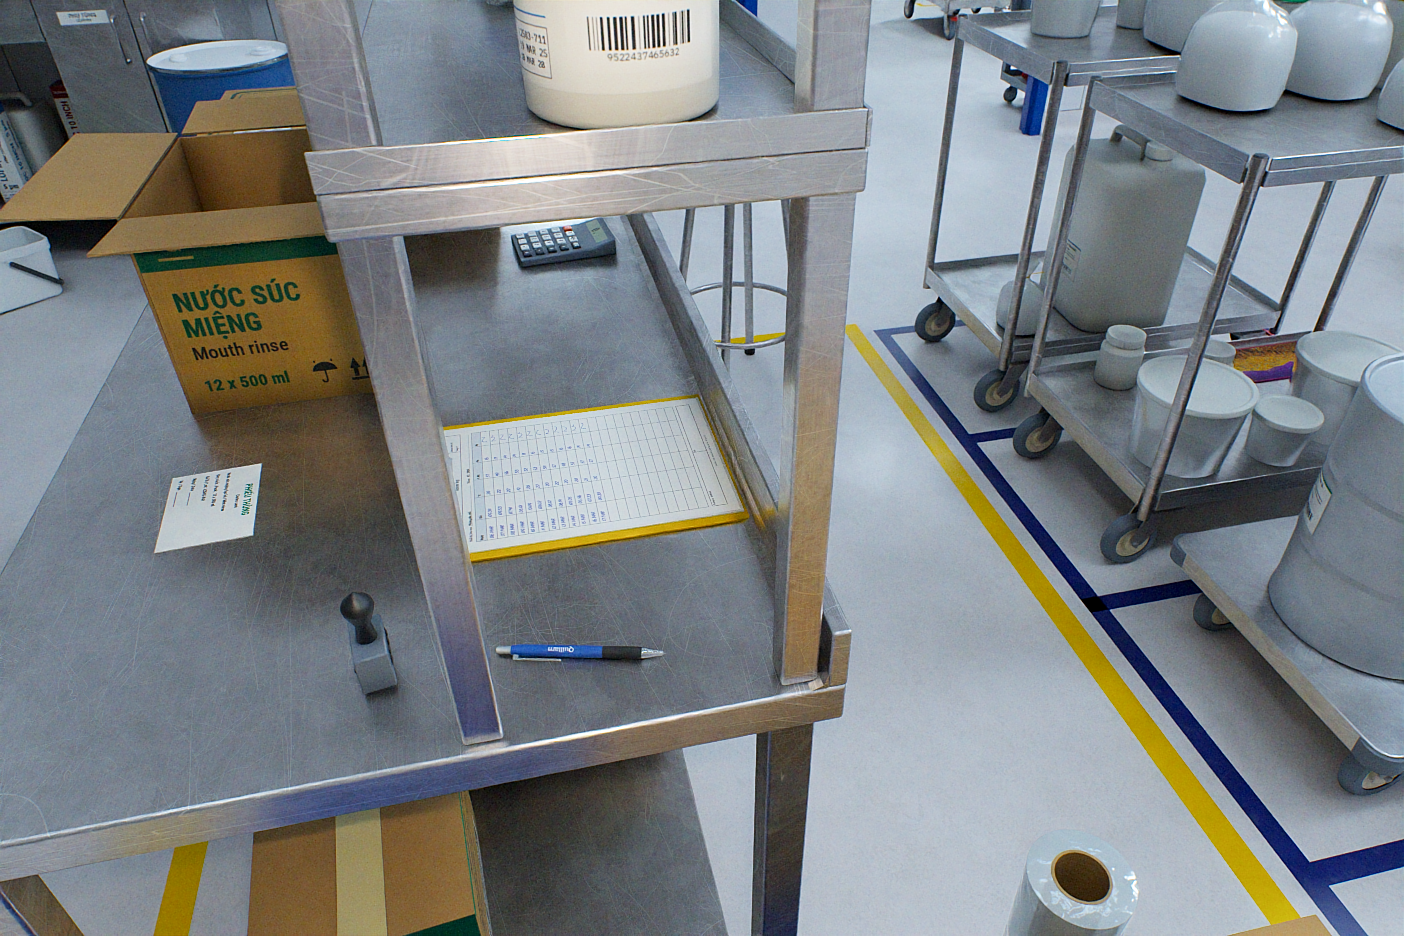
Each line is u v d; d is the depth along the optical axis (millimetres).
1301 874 1473
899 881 1472
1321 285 3112
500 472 977
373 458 1007
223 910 1445
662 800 1361
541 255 1390
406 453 556
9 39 2879
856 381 2659
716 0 531
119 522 926
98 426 1062
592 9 493
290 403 1096
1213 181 3884
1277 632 1610
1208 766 1634
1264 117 1730
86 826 660
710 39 532
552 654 775
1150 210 2258
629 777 1392
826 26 471
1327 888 1455
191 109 2759
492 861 1288
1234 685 1775
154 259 975
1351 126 1683
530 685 757
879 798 1590
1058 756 1653
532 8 508
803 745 802
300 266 1012
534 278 1357
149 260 974
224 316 1024
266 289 1018
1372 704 1486
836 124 496
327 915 996
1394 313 2951
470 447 1013
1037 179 2113
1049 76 2009
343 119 446
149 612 826
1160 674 1798
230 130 1175
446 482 574
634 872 1273
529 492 950
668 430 1035
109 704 745
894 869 1488
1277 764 1635
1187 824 1545
